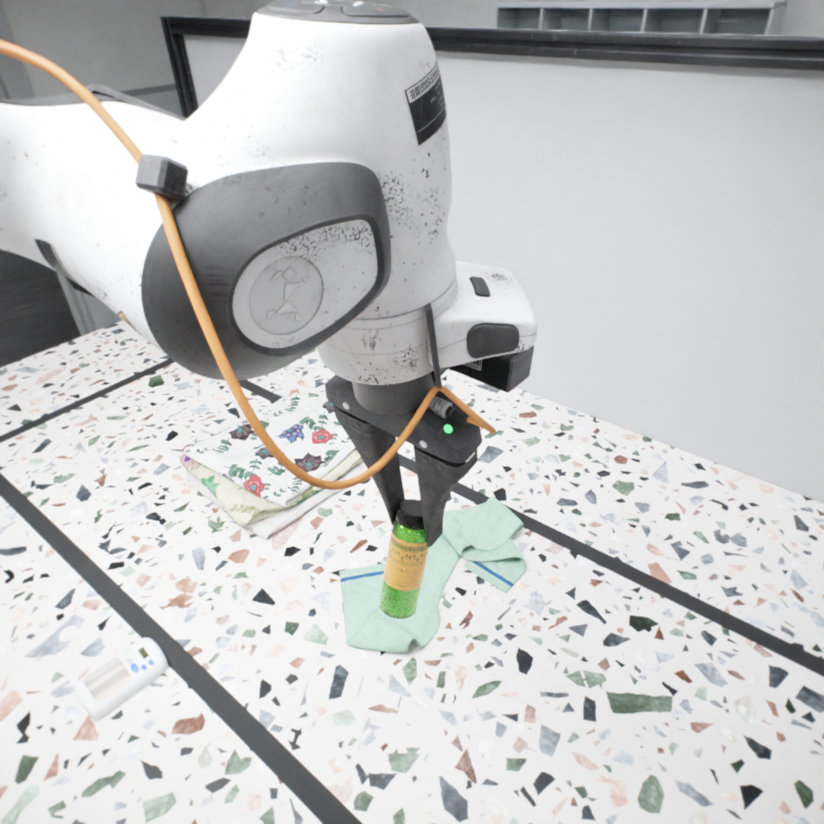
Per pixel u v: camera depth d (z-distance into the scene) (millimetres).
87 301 2340
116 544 918
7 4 1868
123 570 877
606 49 831
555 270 1062
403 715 698
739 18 1266
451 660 752
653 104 847
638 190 912
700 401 1008
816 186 776
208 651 769
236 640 781
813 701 705
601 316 1048
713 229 873
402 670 743
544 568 865
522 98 957
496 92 979
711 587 834
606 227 969
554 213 1013
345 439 1069
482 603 819
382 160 263
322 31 235
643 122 865
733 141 809
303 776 647
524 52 893
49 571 879
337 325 266
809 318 851
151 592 845
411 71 254
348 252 254
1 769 662
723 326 928
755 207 828
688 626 786
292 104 237
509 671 739
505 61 947
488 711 700
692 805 620
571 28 1468
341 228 245
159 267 219
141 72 2225
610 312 1034
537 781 639
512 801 625
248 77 240
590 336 1079
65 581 864
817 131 750
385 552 894
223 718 699
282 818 616
